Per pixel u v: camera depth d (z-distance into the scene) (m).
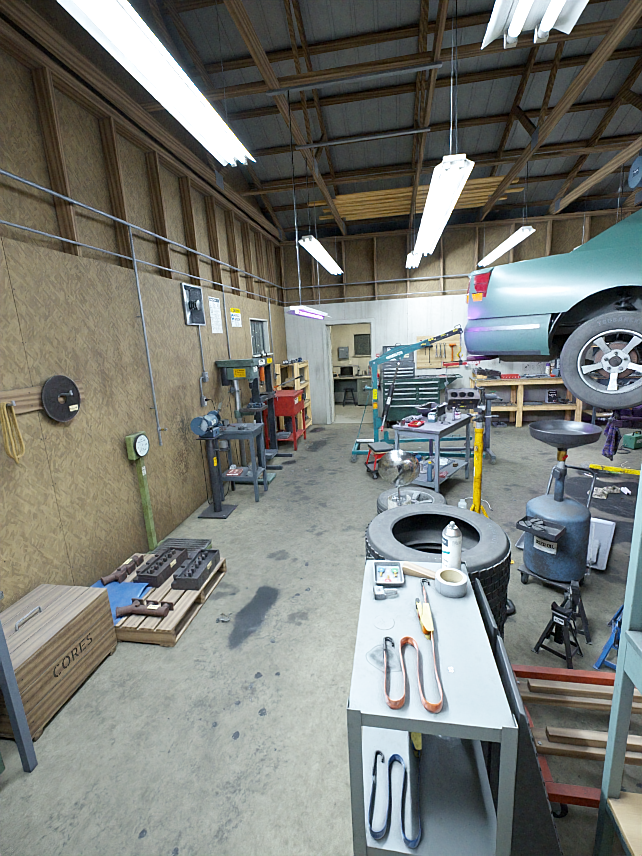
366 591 1.369
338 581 2.951
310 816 1.509
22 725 1.684
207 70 4.571
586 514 2.526
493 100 4.984
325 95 4.924
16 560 2.284
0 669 1.608
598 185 6.493
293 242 7.642
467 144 5.671
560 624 2.139
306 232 7.842
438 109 5.113
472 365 7.588
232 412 5.356
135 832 1.489
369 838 1.033
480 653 1.081
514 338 3.058
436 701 0.948
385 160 5.975
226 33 4.219
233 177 5.814
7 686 1.624
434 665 1.050
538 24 0.939
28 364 2.377
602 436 6.344
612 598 2.612
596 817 1.459
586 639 2.259
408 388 7.381
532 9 0.897
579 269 2.721
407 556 1.689
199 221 4.775
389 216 7.326
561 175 6.213
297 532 3.732
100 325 2.966
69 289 2.687
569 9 0.891
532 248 7.088
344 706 1.951
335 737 1.802
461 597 1.312
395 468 3.222
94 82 2.836
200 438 4.016
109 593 2.743
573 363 2.836
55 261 2.579
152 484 3.571
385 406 5.742
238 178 6.003
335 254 7.675
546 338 2.908
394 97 4.948
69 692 2.049
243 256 6.168
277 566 3.189
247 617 2.618
